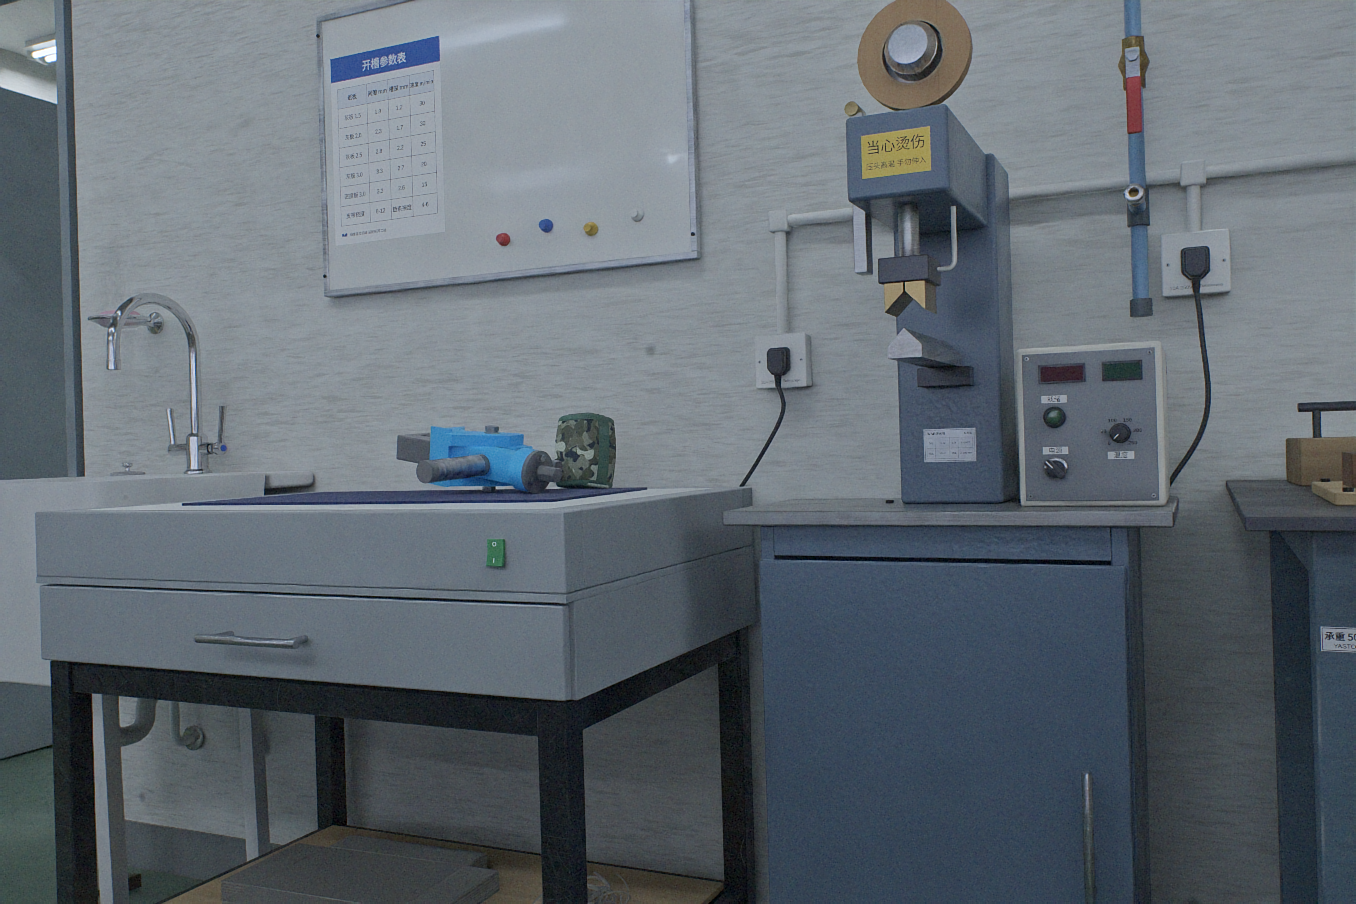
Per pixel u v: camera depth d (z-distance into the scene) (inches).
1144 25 63.06
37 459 138.28
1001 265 60.56
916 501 61.24
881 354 69.53
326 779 84.38
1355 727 36.02
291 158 89.24
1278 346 60.46
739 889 70.49
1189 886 62.59
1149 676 63.33
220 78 92.32
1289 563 57.58
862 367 70.04
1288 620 57.63
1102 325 64.16
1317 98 59.57
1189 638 62.45
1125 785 51.49
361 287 85.47
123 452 97.56
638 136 75.71
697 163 74.24
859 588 56.62
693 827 75.23
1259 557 60.95
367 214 85.36
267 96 90.22
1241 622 61.35
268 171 90.26
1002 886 53.84
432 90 82.71
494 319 81.40
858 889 56.82
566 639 50.83
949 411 60.42
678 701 75.59
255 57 90.70
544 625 50.96
